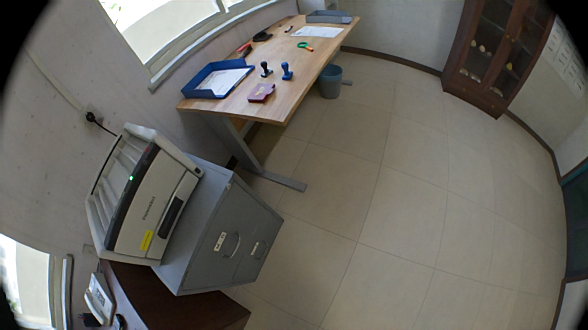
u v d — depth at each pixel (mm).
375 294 895
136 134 397
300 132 1456
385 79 1606
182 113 811
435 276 845
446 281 808
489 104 1091
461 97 1340
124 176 378
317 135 1415
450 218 964
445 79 1358
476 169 1042
